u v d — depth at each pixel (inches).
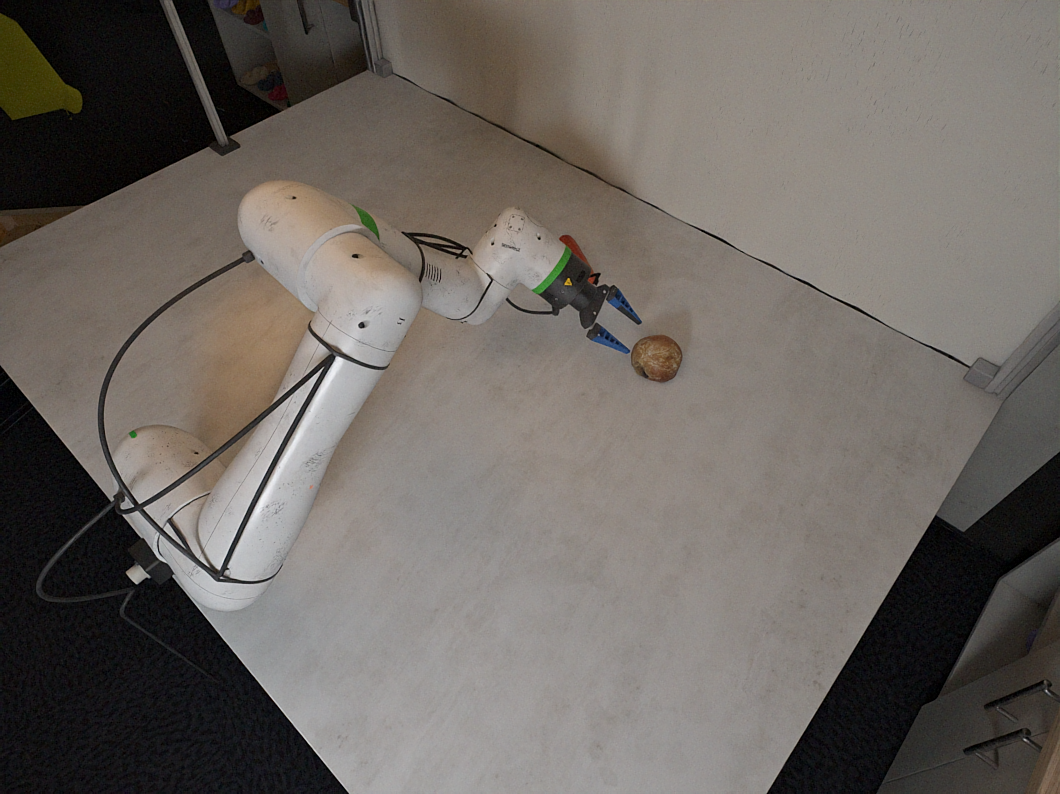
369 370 30.79
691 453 47.40
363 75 79.43
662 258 59.73
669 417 49.29
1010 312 47.48
